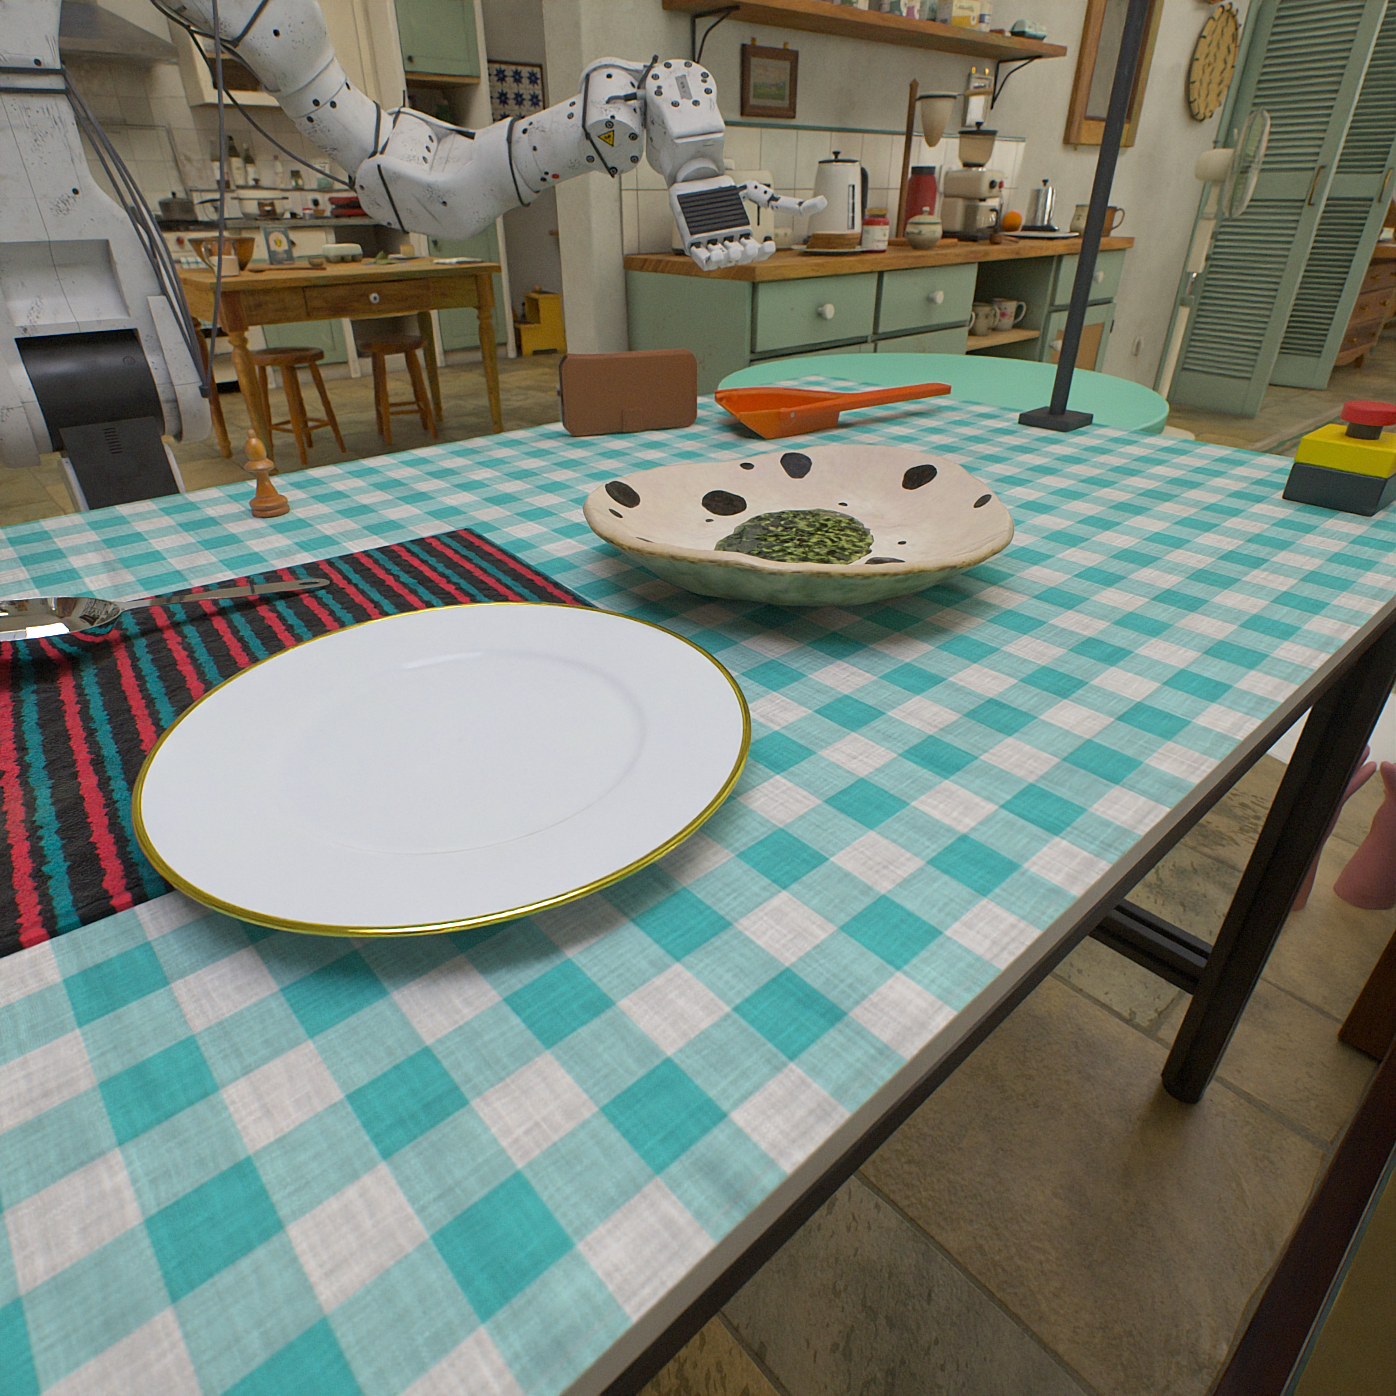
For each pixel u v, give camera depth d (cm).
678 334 225.6
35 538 67.9
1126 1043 123.6
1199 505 74.1
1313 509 73.0
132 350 99.8
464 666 46.9
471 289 378.9
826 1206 104.0
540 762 39.0
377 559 62.8
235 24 90.6
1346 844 160.9
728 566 48.4
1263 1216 102.8
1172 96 382.4
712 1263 22.6
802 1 215.8
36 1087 26.3
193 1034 27.9
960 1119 113.7
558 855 32.5
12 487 357.5
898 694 46.6
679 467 68.4
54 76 84.8
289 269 347.4
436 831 34.9
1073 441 92.9
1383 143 459.2
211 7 88.7
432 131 111.3
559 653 47.4
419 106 576.6
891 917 32.3
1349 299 490.9
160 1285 21.5
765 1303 95.0
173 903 33.1
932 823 37.1
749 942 31.3
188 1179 23.8
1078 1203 104.2
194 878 31.0
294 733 41.0
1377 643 82.7
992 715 44.7
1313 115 398.5
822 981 29.7
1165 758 41.3
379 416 426.5
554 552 64.9
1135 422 146.4
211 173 516.8
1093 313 310.2
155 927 32.0
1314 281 500.2
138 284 96.9
